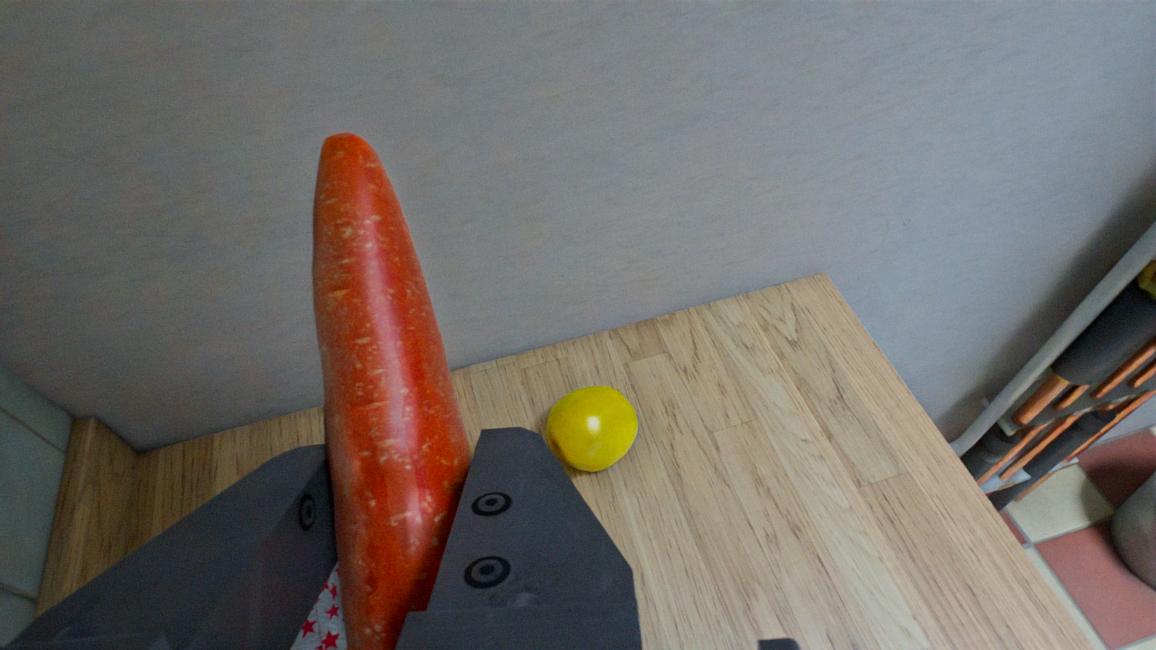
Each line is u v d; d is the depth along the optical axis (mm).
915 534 457
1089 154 592
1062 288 792
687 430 514
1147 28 488
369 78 352
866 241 600
